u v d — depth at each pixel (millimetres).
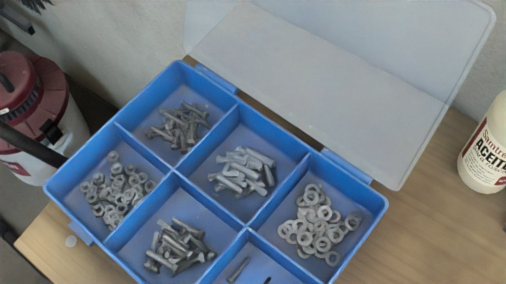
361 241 472
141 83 1287
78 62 1495
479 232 525
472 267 506
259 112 545
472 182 537
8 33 1797
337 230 511
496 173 498
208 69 570
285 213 535
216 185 544
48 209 542
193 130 577
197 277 501
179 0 848
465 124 594
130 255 512
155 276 501
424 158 571
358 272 507
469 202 543
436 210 539
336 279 503
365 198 517
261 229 526
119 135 569
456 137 585
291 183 528
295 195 545
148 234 524
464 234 524
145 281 492
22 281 1329
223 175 545
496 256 511
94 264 511
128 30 1077
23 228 1411
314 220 521
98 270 508
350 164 508
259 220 507
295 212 535
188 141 566
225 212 492
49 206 544
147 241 520
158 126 580
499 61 529
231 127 575
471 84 584
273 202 512
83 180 553
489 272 502
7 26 1726
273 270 504
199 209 538
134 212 494
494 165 488
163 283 497
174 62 581
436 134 587
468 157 524
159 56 1083
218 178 536
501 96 459
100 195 534
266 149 574
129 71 1273
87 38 1279
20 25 1355
